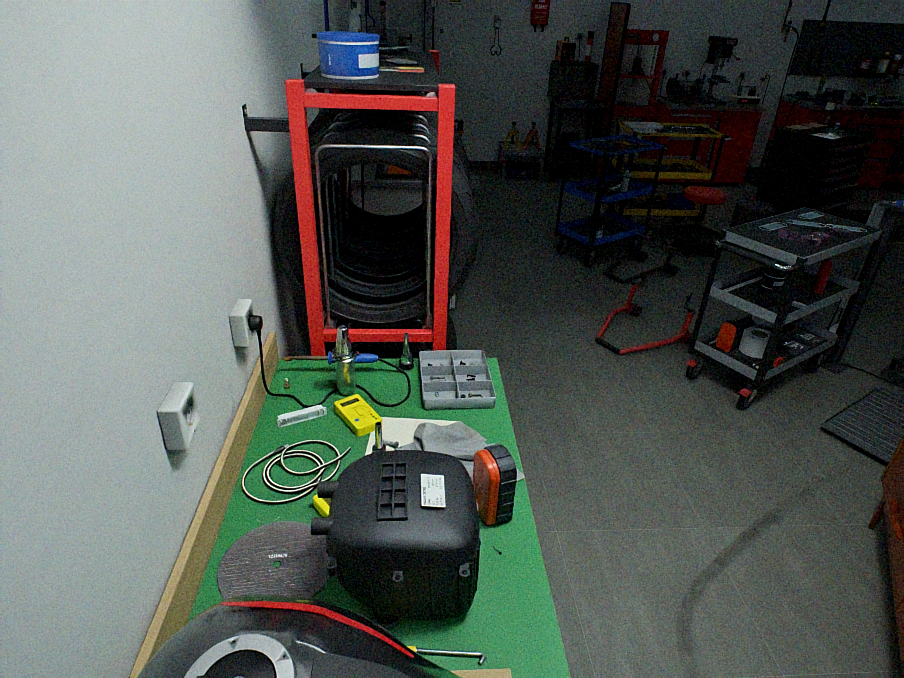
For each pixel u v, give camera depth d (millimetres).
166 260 1014
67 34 721
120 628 854
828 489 2627
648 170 5218
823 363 3529
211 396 1245
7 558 614
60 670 707
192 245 1135
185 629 679
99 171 795
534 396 3144
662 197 5575
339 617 725
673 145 6535
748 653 1954
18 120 631
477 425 1515
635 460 2742
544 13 6287
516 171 6694
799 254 2681
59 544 705
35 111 659
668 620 2046
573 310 4010
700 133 4950
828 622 2063
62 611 711
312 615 707
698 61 6660
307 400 1577
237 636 634
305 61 2360
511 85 6662
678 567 2238
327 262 1922
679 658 1930
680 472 2685
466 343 3585
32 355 654
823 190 4808
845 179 4983
